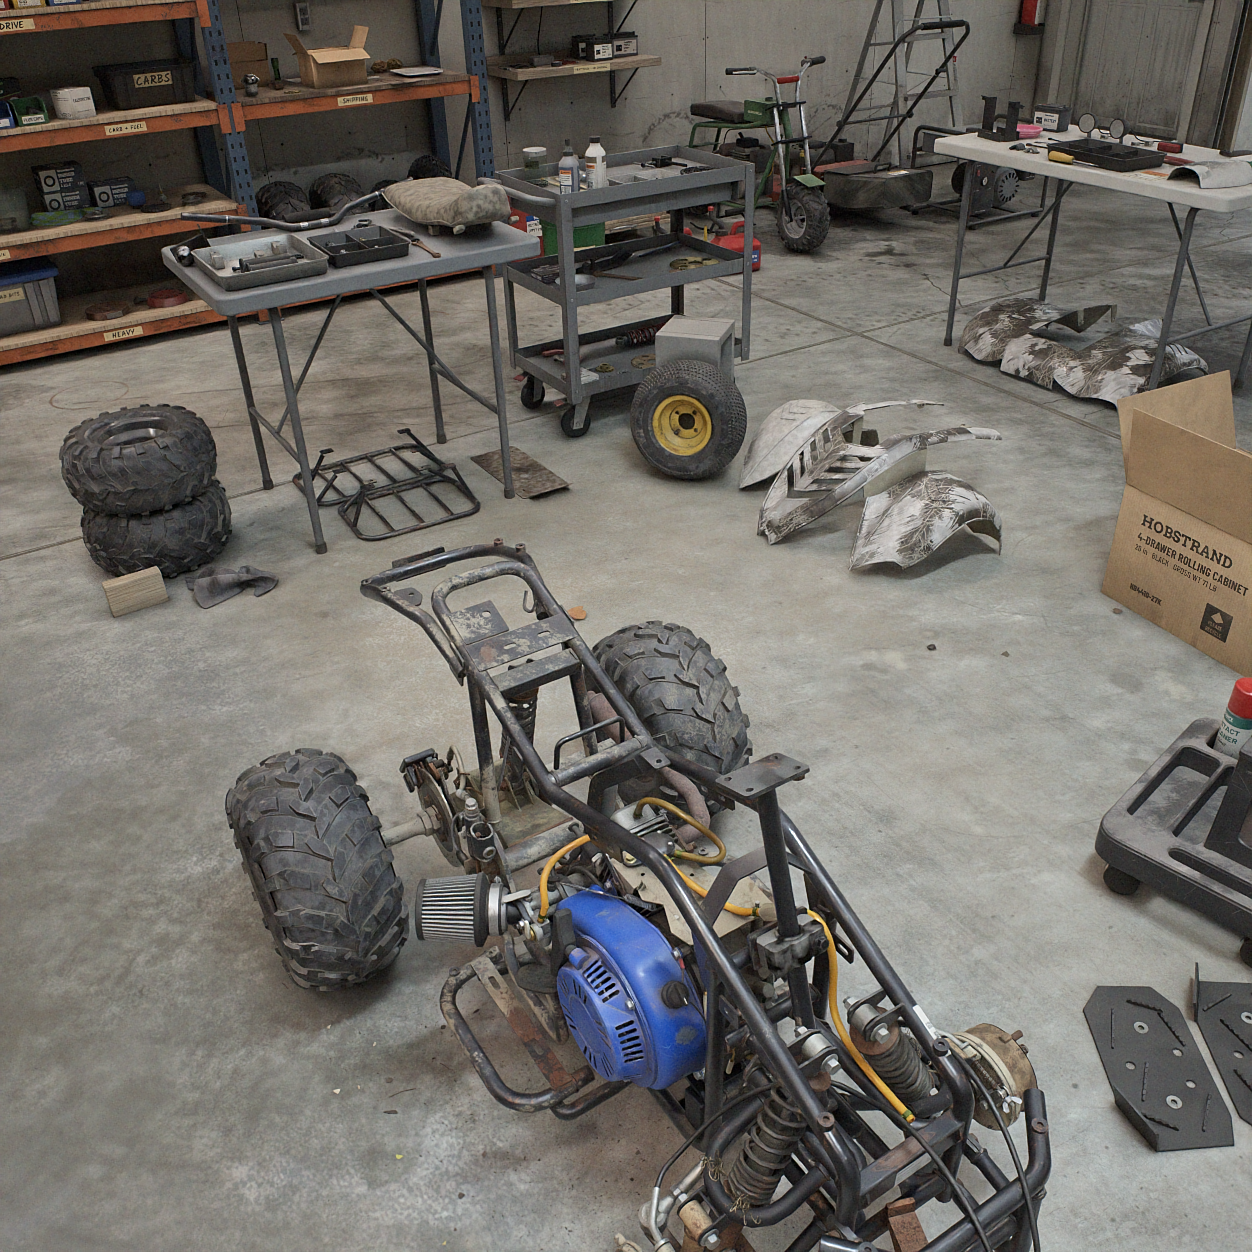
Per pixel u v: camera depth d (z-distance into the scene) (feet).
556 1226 4.908
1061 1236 4.795
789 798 7.209
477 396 10.813
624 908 4.603
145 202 14.853
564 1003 4.644
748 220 11.781
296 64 16.160
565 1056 5.643
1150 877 6.105
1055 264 17.192
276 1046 5.730
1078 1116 5.272
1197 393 8.865
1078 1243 4.767
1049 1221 4.853
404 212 9.982
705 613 9.082
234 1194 5.061
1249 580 7.892
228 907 6.544
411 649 8.761
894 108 21.585
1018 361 13.053
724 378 10.596
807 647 8.636
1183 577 8.401
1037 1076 5.462
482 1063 5.005
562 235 10.715
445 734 7.860
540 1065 4.977
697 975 4.424
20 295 14.300
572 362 11.423
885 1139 5.211
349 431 12.419
